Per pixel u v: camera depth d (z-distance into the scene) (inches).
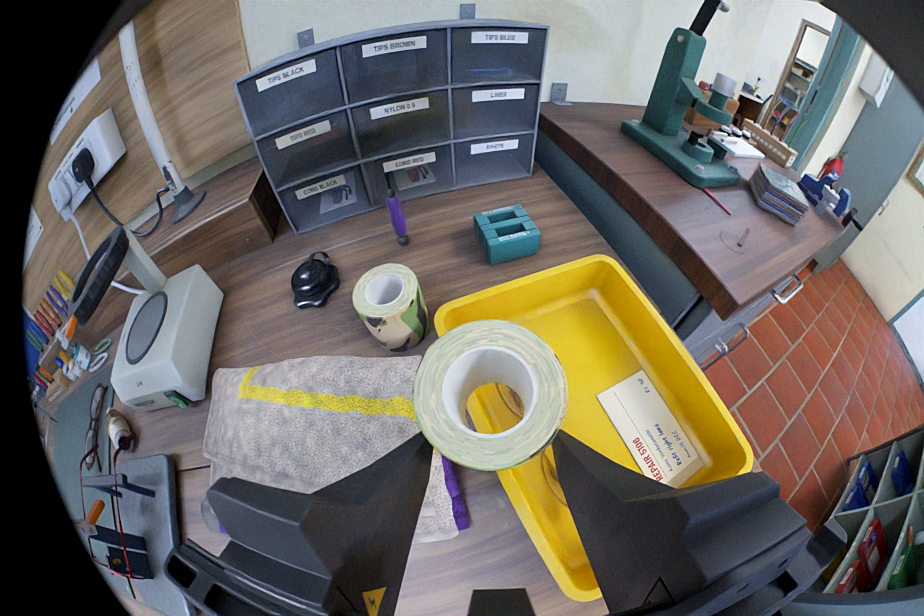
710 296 9.60
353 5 8.12
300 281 8.82
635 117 17.93
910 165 36.55
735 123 112.91
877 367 48.14
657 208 10.91
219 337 7.90
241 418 5.59
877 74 19.84
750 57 18.55
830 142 40.25
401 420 6.32
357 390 6.71
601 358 9.33
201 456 5.20
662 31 15.15
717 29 15.48
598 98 18.90
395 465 2.96
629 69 17.47
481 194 14.04
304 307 9.33
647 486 2.63
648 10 13.48
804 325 53.60
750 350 47.97
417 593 4.87
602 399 8.45
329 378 6.70
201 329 6.83
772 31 75.83
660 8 13.43
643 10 13.44
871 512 16.72
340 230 11.83
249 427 5.53
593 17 13.35
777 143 18.61
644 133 14.22
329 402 6.41
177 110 5.65
